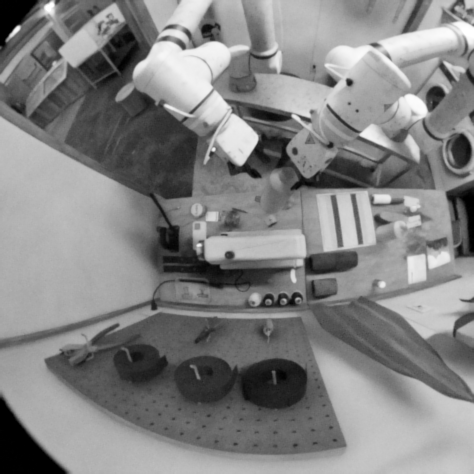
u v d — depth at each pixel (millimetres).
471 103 372
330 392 254
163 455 83
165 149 1901
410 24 784
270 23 547
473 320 247
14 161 139
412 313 553
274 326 577
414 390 192
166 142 1918
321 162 387
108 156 1920
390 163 1859
